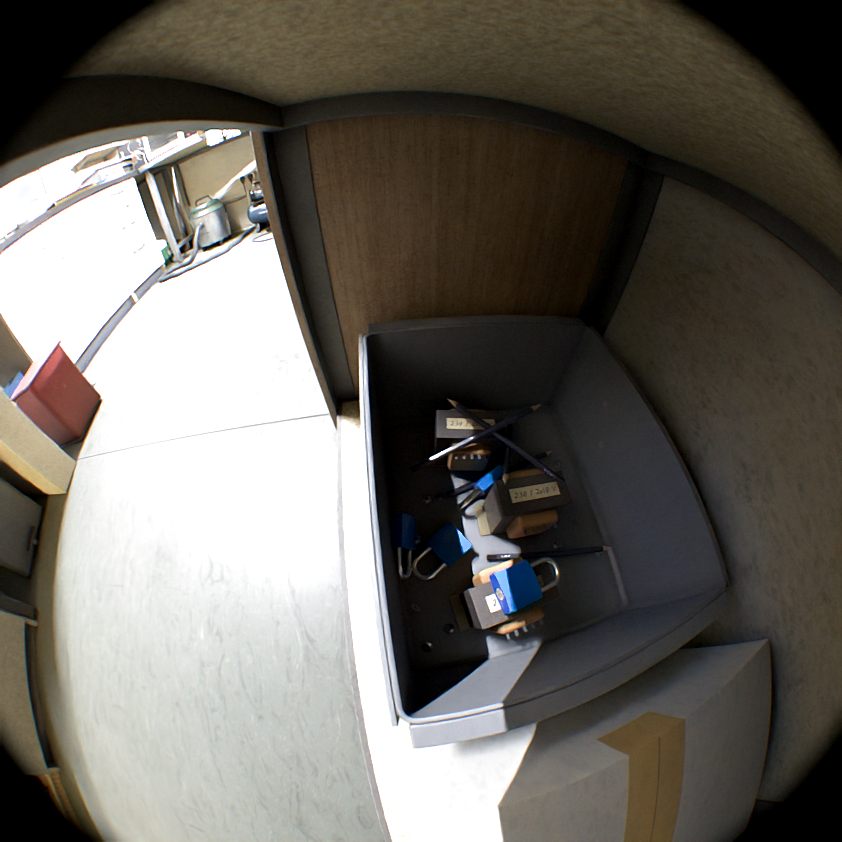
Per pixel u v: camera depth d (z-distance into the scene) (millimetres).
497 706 123
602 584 301
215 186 1345
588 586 302
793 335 93
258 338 784
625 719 113
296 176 193
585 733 118
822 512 72
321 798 206
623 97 53
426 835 55
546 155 194
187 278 1227
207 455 554
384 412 417
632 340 323
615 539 316
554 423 442
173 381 700
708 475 223
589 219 257
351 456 415
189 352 777
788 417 115
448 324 312
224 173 1284
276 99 95
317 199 221
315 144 170
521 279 335
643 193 204
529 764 101
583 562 320
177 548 434
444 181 224
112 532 430
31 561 302
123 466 531
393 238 275
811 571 72
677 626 134
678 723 73
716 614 129
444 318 318
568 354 364
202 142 842
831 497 64
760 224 78
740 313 148
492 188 232
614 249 288
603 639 189
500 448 358
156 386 694
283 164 178
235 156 1200
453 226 270
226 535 458
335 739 278
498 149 192
